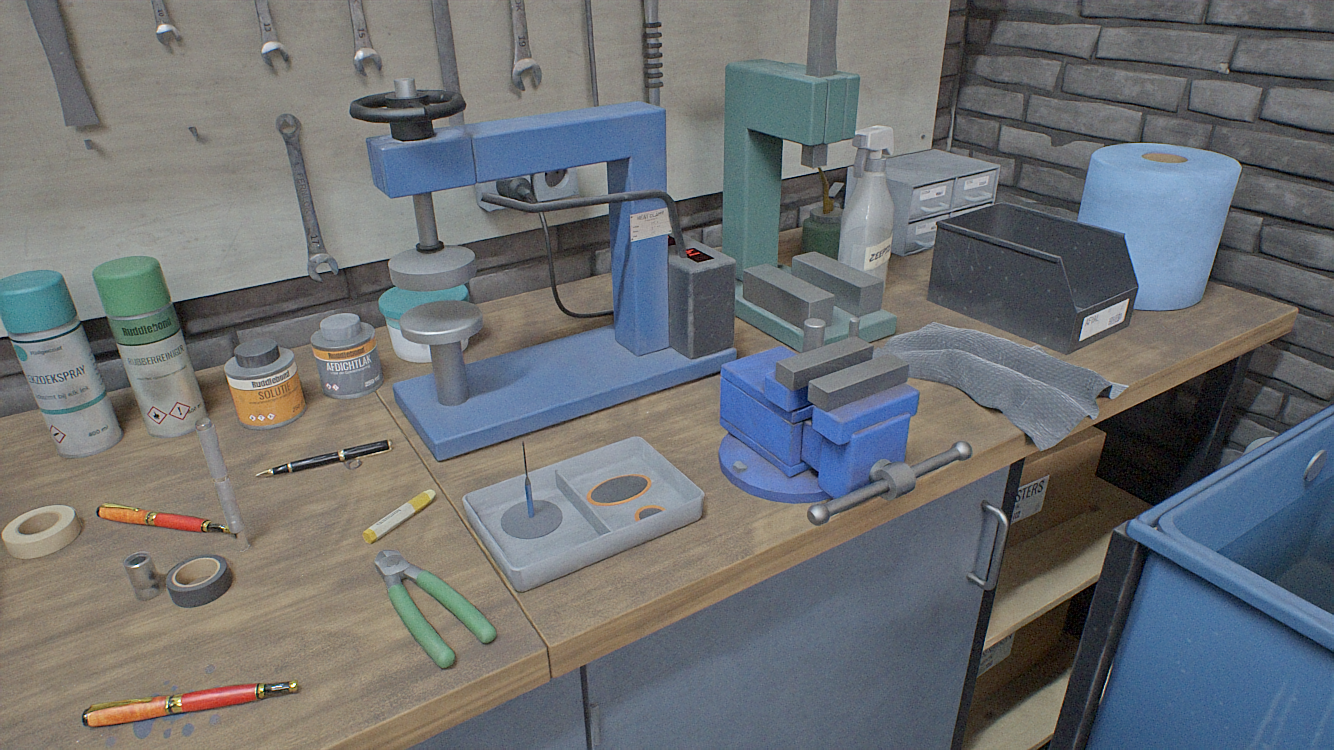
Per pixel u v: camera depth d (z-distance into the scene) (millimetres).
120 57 945
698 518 816
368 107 834
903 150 1654
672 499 845
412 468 910
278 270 1124
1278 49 1209
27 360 886
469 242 1253
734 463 870
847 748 1065
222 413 1023
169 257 1050
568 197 1308
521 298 1319
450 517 833
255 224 1087
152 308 914
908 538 945
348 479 895
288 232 1112
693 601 756
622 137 930
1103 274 1190
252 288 1133
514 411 953
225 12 980
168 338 937
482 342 1182
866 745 1090
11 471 922
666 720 839
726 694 876
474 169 856
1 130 915
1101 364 1086
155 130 990
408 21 1088
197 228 1053
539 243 1334
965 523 999
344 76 1074
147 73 964
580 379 1017
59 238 981
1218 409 1306
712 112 1386
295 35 1027
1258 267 1307
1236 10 1242
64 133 945
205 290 1086
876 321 1146
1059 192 1560
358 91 1089
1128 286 1166
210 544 804
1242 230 1314
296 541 805
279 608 726
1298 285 1267
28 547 785
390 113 776
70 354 900
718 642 833
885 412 762
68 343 896
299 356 1156
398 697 639
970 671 1191
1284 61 1208
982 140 1671
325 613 720
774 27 1385
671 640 793
